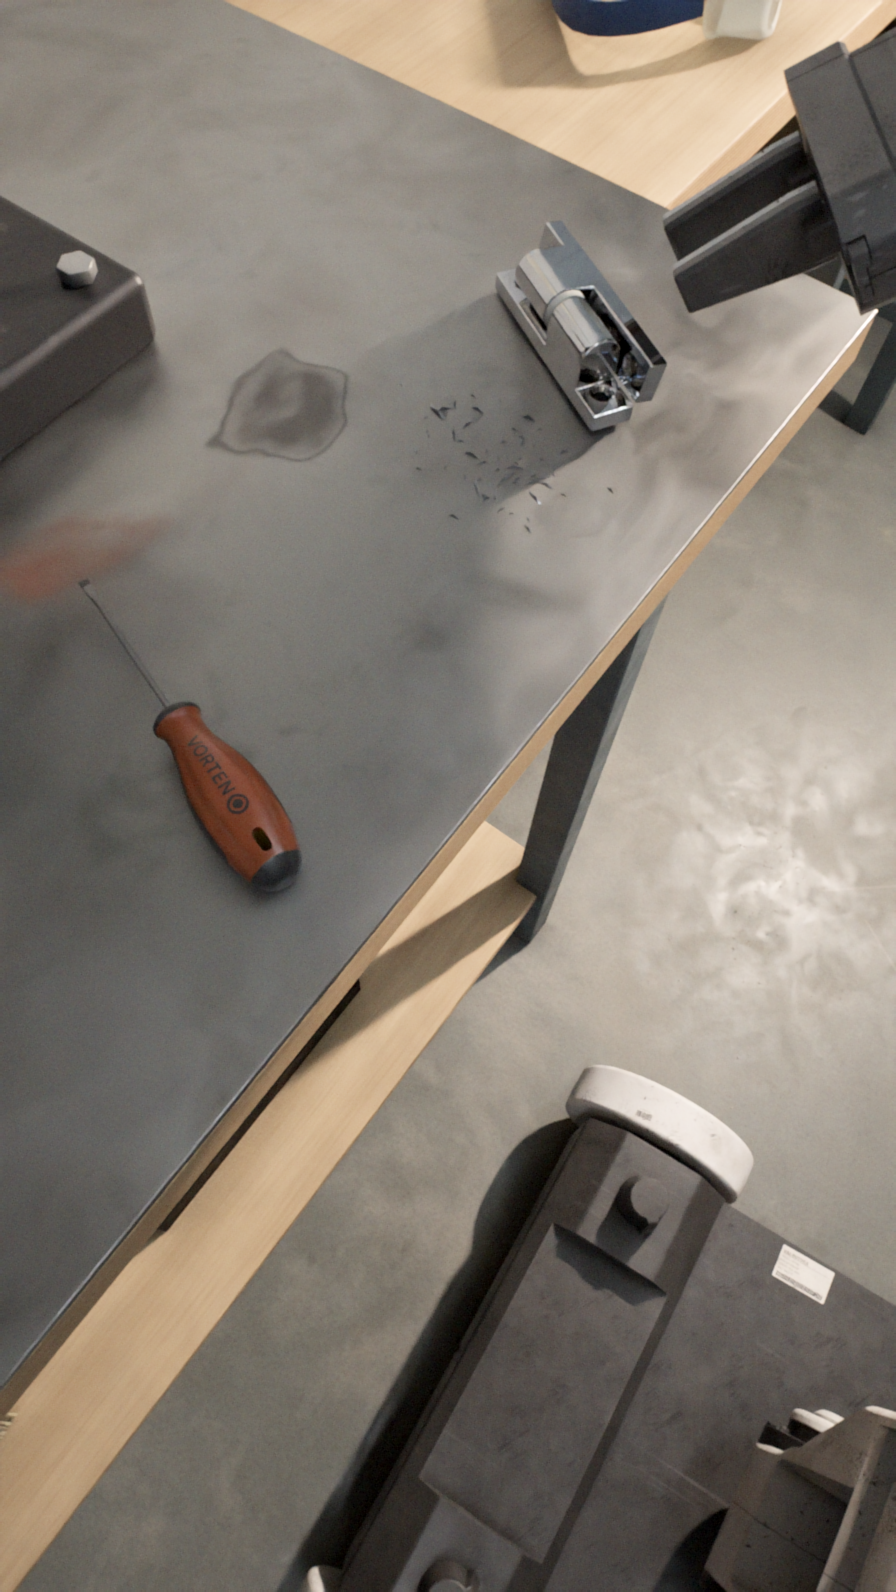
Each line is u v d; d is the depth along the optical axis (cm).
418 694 38.6
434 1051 122.2
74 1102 31.7
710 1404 92.2
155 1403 91.7
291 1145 101.7
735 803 138.1
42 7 58.0
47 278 42.9
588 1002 125.4
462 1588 79.1
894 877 134.1
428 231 50.3
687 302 42.2
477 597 40.7
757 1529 71.9
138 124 53.4
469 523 42.3
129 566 40.8
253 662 39.0
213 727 37.7
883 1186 117.2
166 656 39.0
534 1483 87.3
